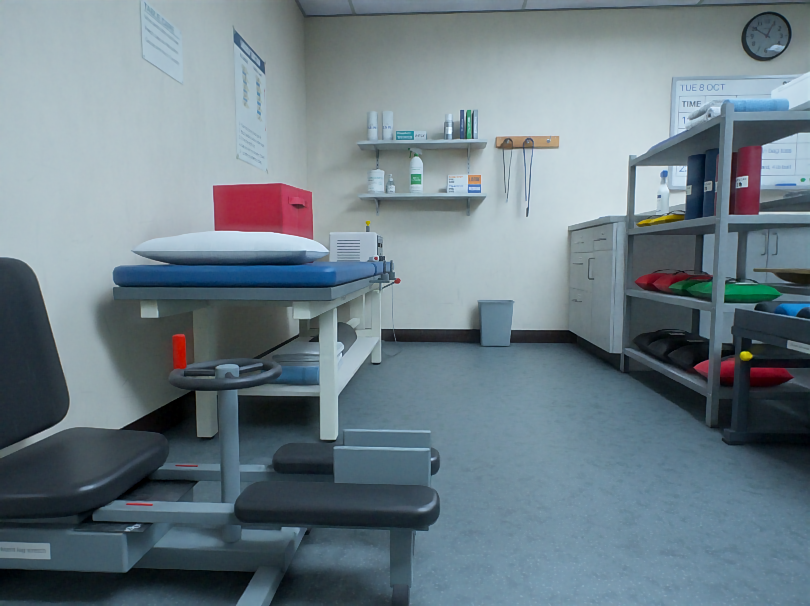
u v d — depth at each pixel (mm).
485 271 3932
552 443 1804
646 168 3800
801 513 1309
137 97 1743
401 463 959
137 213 1747
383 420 2060
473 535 1205
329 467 1079
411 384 2648
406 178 3907
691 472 1560
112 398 1619
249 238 1484
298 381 1932
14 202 1243
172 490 1083
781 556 1121
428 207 3916
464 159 3871
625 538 1192
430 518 871
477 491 1433
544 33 3762
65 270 1413
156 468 1109
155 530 1024
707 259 3271
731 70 3709
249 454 1702
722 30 3690
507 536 1201
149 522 943
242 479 1115
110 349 1607
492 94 3819
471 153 3864
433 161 3885
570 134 3811
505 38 3781
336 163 3928
